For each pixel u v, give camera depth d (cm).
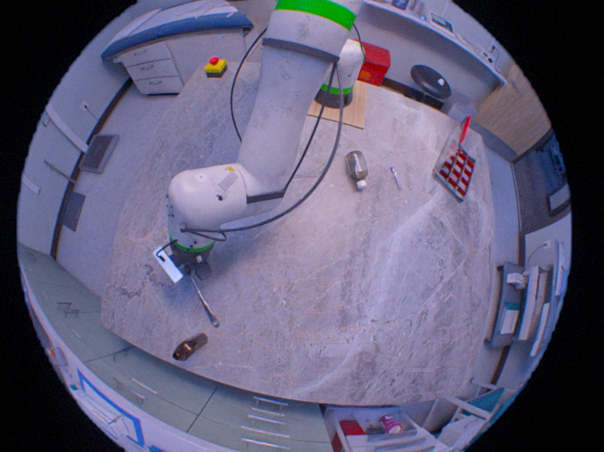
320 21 20.6
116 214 137.7
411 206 66.1
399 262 62.1
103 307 54.4
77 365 34.7
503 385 92.6
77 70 69.9
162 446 32.0
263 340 56.1
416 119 74.6
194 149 67.3
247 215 41.4
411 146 71.3
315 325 57.6
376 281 60.7
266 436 51.1
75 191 140.1
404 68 147.1
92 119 137.0
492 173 162.1
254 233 62.2
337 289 59.9
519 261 142.4
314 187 28.0
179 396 58.9
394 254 62.6
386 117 73.6
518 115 102.7
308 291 59.5
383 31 117.3
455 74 125.3
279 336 56.6
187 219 33.3
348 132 70.8
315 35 22.3
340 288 60.0
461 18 57.2
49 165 92.7
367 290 60.1
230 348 55.1
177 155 66.7
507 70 73.5
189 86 74.0
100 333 71.3
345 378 54.3
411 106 76.2
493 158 166.9
